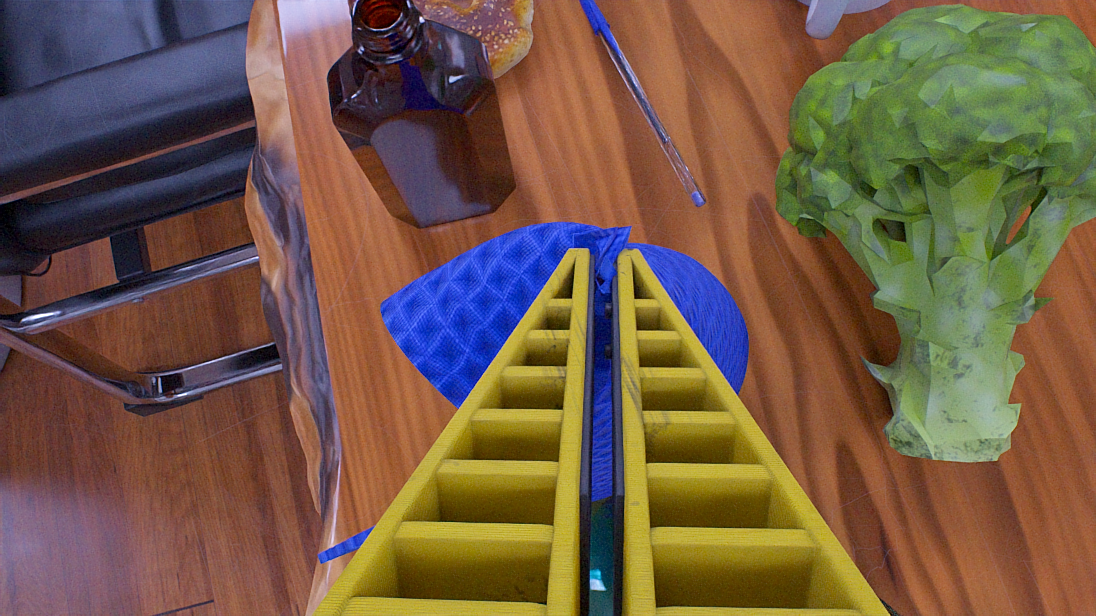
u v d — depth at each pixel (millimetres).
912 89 294
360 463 408
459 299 202
